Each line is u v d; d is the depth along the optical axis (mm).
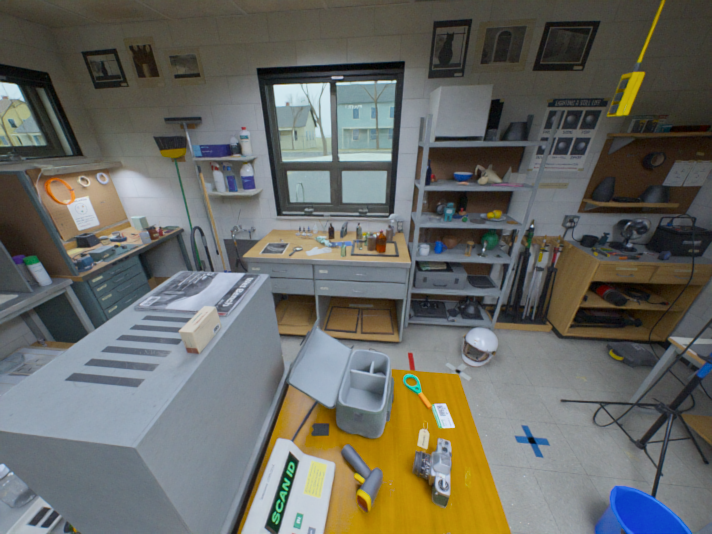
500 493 1446
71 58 2249
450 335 2577
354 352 1006
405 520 670
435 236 2588
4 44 1902
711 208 2082
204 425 571
